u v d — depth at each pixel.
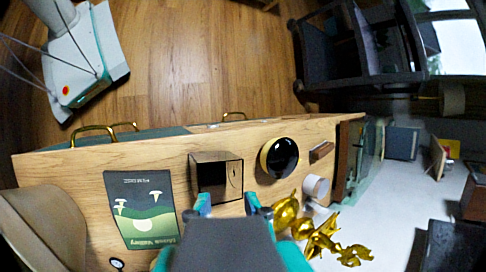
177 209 0.260
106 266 0.148
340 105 1.704
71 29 0.275
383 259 0.210
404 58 1.075
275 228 0.345
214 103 0.924
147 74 0.706
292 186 0.423
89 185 0.166
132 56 0.645
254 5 1.026
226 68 0.948
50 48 0.217
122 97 0.642
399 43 1.001
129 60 0.639
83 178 0.160
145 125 0.722
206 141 0.289
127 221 0.193
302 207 0.462
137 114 0.695
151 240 0.214
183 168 0.267
